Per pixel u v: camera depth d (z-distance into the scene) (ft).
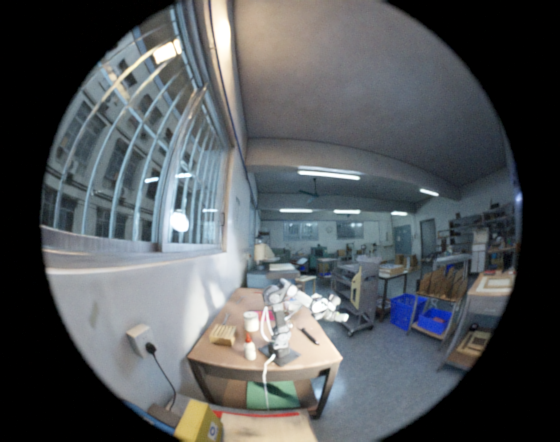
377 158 8.556
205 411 0.220
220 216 4.546
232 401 1.480
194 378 1.213
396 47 1.341
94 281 0.392
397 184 9.220
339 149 8.319
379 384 1.721
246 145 7.724
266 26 1.716
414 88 2.792
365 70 3.049
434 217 15.372
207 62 1.725
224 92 2.737
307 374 1.510
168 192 1.825
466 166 5.713
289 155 7.934
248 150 7.794
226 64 2.429
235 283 5.519
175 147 1.920
